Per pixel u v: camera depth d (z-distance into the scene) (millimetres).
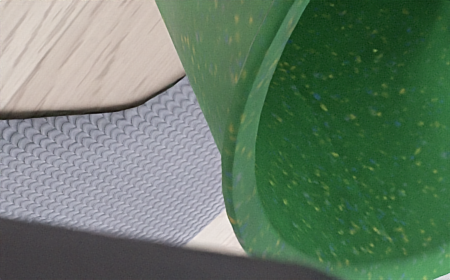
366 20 159
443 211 137
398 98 150
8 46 196
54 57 204
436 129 145
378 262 126
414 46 154
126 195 242
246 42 88
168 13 115
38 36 198
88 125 219
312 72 152
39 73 205
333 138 143
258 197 100
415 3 156
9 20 191
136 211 248
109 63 213
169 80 227
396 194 138
